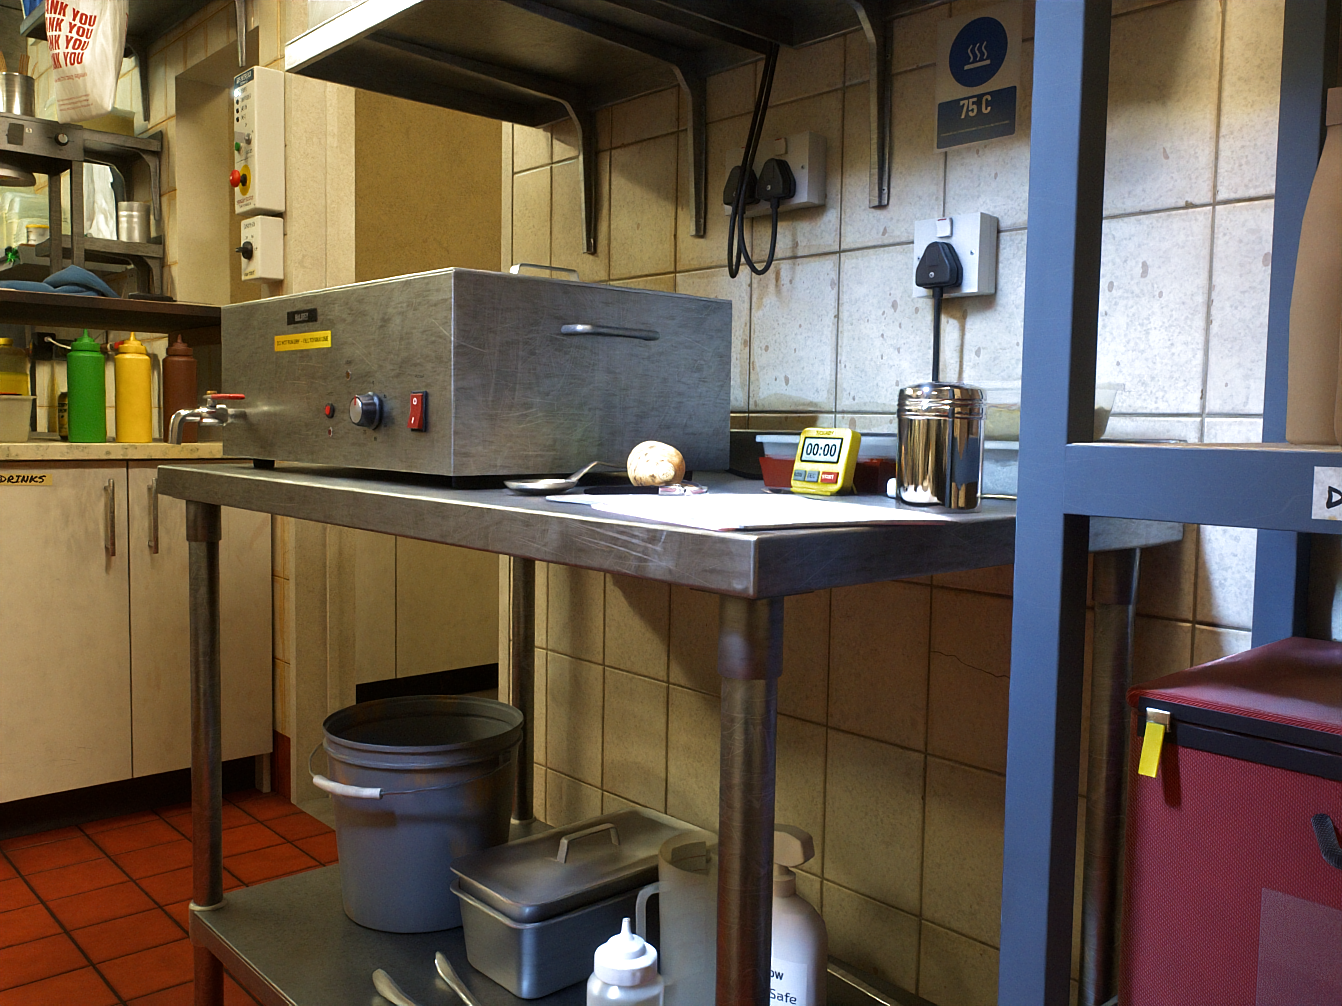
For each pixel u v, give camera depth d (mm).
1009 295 1252
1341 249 836
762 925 764
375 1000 1300
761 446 1494
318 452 1281
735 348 1568
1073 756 748
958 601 1315
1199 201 1097
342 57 1630
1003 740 1277
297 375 1315
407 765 1426
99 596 2485
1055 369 721
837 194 1427
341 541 2734
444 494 1022
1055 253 718
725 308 1299
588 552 821
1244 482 635
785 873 1107
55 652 2433
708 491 1063
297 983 1336
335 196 2657
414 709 1679
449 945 1439
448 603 3687
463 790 1459
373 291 1173
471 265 4115
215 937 1467
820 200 1434
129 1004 1781
